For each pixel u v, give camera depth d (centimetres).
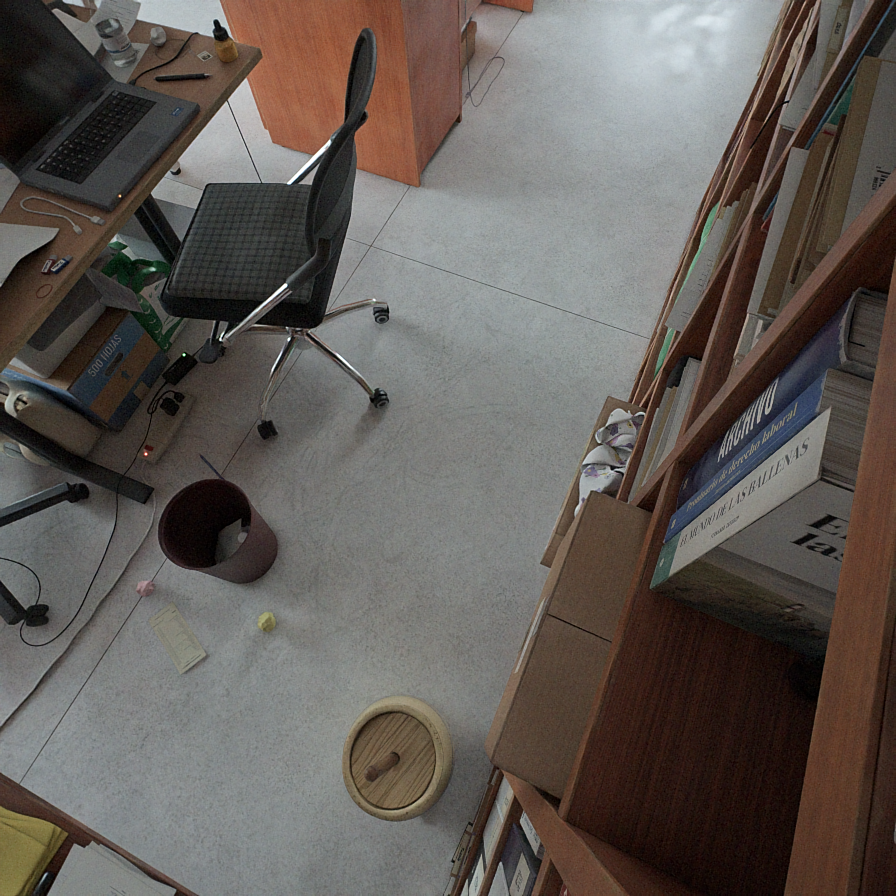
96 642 159.9
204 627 160.8
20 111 127.7
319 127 223.5
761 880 47.9
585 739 53.3
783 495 33.7
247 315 139.1
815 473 30.6
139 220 178.3
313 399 190.3
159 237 185.8
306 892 135.0
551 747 62.6
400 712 122.6
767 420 42.7
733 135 189.1
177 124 134.6
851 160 49.6
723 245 114.2
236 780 145.0
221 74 145.1
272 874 136.6
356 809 141.7
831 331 36.4
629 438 118.3
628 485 105.0
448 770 121.5
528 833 73.7
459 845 131.0
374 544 169.3
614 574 70.0
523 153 236.0
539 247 214.9
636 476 96.6
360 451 182.0
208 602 163.6
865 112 51.3
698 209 214.0
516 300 205.0
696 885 47.9
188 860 138.2
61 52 132.7
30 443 159.3
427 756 117.8
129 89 140.5
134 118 135.7
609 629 67.4
